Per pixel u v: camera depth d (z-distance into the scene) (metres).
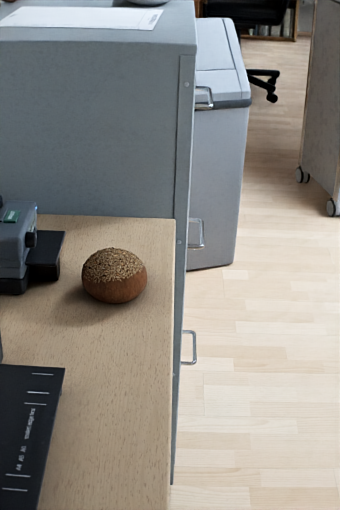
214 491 1.677
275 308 2.384
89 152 1.280
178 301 1.423
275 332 2.264
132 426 0.807
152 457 0.765
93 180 1.306
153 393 0.859
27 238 1.008
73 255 1.141
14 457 0.713
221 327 2.280
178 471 1.733
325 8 2.819
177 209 1.329
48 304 1.017
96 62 1.201
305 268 2.619
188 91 1.222
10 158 1.287
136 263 1.020
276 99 4.343
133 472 0.744
